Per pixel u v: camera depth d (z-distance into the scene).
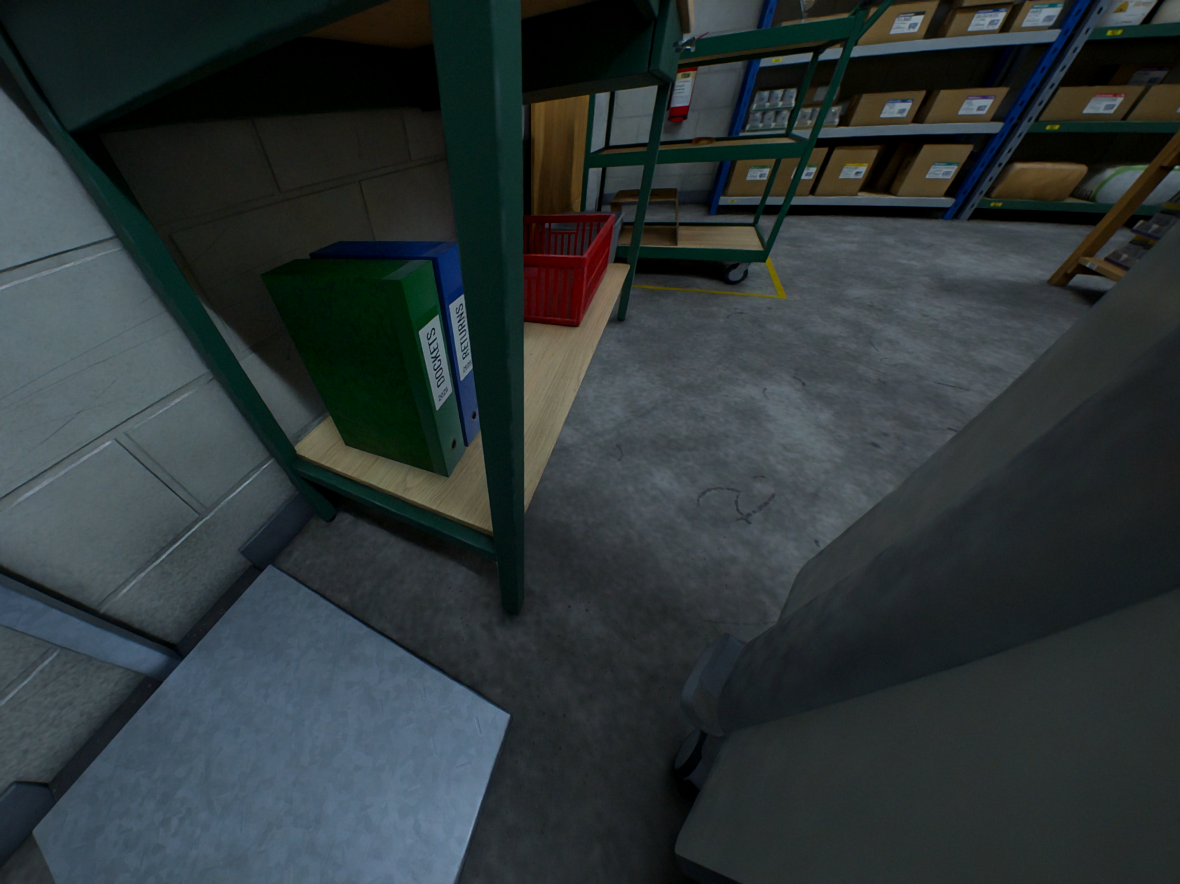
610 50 0.600
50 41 0.268
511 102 0.171
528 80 0.680
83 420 0.456
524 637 0.623
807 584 0.352
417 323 0.425
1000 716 0.109
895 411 0.922
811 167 2.243
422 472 0.635
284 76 0.523
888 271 1.592
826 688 0.200
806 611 0.268
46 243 0.388
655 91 2.677
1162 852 0.060
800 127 2.168
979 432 0.222
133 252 0.427
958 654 0.135
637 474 0.870
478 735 0.463
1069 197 1.851
